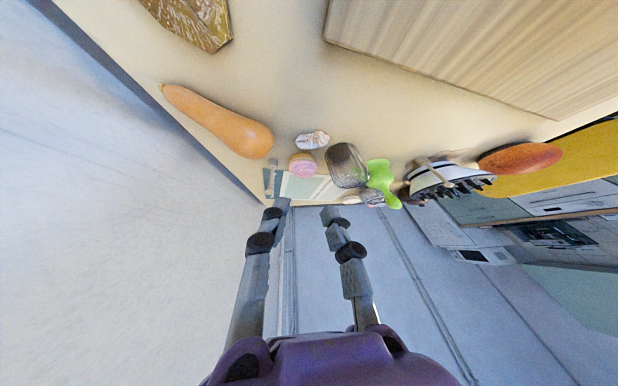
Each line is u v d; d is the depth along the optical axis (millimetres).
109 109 127
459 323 1485
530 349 1374
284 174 292
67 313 97
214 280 252
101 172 119
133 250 137
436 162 292
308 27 97
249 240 54
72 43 108
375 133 200
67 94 104
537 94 148
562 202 986
